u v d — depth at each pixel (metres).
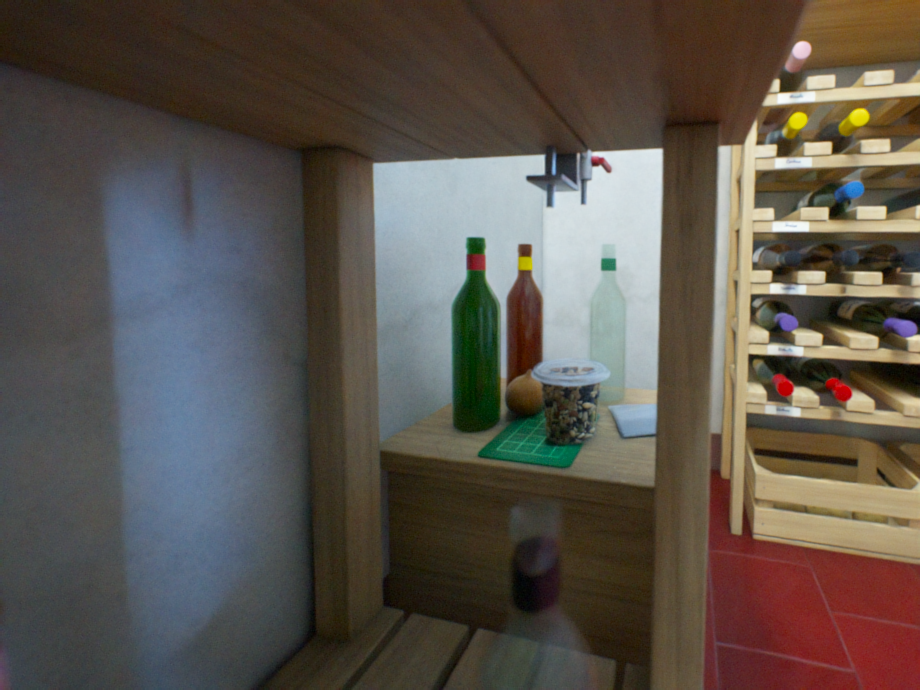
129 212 0.302
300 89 0.272
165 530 0.328
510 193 0.948
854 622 0.628
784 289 0.786
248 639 0.394
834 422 1.026
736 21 0.190
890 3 0.739
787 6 0.179
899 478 0.852
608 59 0.227
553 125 0.335
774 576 0.719
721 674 0.544
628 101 0.284
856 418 0.771
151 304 0.315
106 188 0.289
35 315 0.259
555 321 1.177
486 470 0.479
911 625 0.624
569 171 0.424
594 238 1.137
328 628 0.441
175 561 0.335
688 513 0.345
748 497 0.890
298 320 0.436
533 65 0.235
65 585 0.275
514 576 0.213
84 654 0.285
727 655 0.571
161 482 0.324
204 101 0.295
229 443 0.372
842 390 0.724
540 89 0.268
